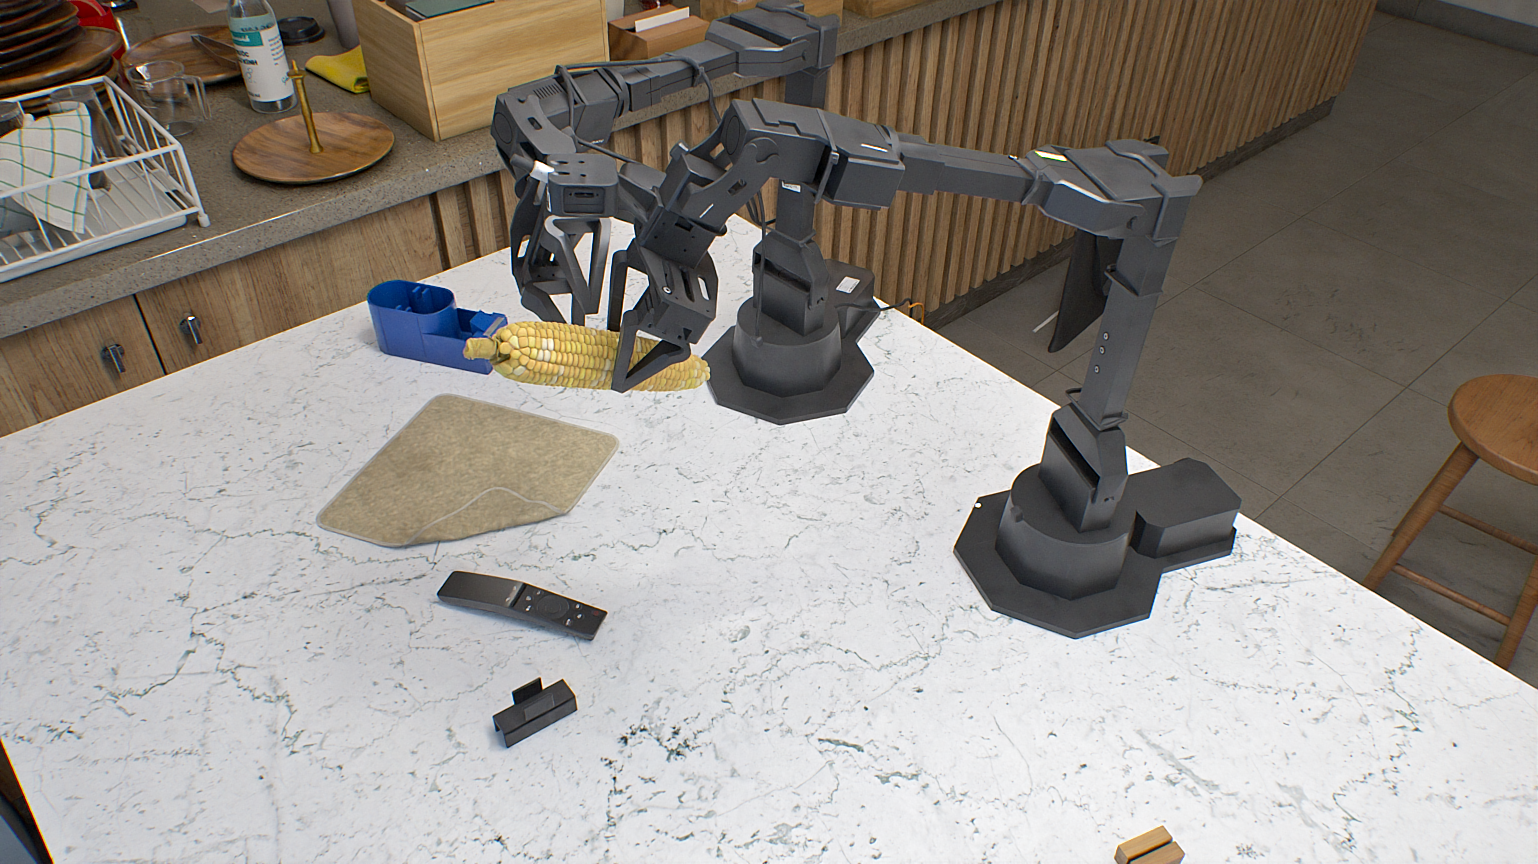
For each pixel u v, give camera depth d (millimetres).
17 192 1320
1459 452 1974
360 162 1614
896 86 2295
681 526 1215
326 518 1210
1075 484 1091
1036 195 862
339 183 1584
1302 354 2874
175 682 1045
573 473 1273
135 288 1430
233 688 1041
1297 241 3312
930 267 2737
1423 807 971
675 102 1874
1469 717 1044
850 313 1462
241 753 989
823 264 1308
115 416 1337
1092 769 993
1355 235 3346
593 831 938
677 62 1058
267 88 1725
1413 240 3330
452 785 969
